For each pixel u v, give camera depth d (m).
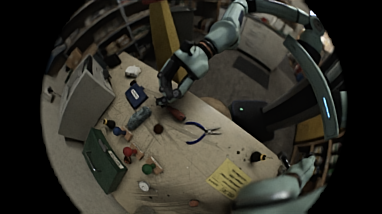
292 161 0.702
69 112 0.116
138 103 0.306
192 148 0.271
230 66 1.419
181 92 0.235
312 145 0.441
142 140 0.274
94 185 0.126
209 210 0.181
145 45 1.378
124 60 0.439
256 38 1.088
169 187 0.218
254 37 1.100
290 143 0.905
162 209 0.177
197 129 0.293
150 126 0.293
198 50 0.203
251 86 1.275
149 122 0.299
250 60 1.539
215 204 0.191
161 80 0.230
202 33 1.913
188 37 1.031
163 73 0.228
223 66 1.410
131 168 0.233
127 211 0.140
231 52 1.595
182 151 0.267
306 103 0.288
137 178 0.220
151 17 0.357
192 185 0.224
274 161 0.238
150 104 0.324
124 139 0.271
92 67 0.214
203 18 1.590
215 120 0.305
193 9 0.632
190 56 0.202
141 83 0.361
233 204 0.178
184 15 0.698
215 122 0.302
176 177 0.234
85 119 0.208
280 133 0.985
